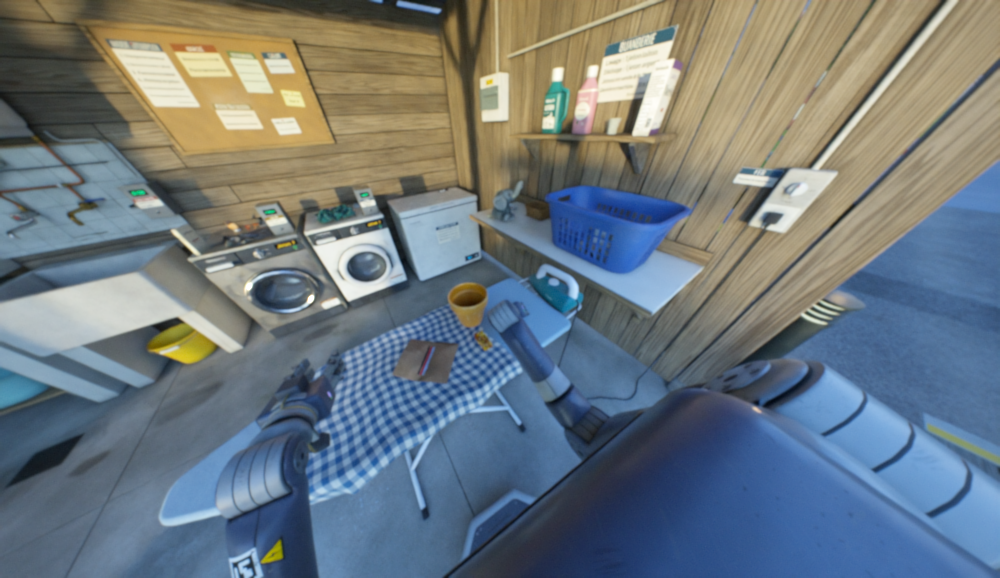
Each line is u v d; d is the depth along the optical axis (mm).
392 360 684
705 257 983
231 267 1491
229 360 1720
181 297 1444
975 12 458
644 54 904
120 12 1150
